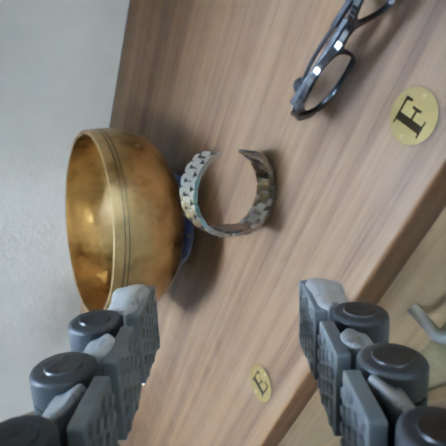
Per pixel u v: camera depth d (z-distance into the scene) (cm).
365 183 28.4
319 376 12.8
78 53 62.7
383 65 26.7
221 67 41.9
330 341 11.4
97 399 9.6
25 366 100.3
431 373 65.2
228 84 41.1
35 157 69.8
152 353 14.9
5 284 83.3
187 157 48.8
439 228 30.8
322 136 31.3
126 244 39.8
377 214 27.7
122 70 64.3
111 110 70.0
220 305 44.7
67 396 9.7
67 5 58.3
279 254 36.2
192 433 52.0
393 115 26.2
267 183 36.5
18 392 105.1
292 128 33.9
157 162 43.1
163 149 54.0
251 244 39.5
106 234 57.2
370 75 27.5
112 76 66.7
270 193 36.3
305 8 32.0
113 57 65.0
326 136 31.0
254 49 37.4
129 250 40.0
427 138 24.6
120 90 65.5
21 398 107.1
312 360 13.8
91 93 67.0
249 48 38.0
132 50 60.5
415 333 41.9
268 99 36.2
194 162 33.9
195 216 33.8
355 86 28.6
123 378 11.4
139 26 58.0
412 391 9.7
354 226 29.4
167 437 58.4
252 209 37.7
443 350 69.5
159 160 43.5
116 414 10.5
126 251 39.9
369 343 11.4
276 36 34.9
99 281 54.3
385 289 30.5
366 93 27.9
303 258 33.8
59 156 71.4
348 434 9.7
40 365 10.8
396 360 10.1
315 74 26.6
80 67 64.0
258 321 39.3
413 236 27.4
